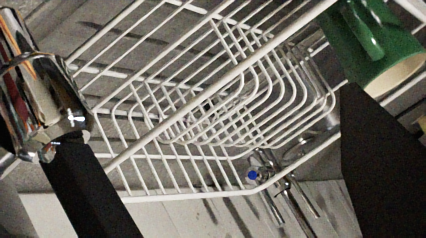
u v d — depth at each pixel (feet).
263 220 4.710
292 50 2.972
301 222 4.001
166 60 2.705
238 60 3.038
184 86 2.778
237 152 4.087
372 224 0.169
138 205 3.697
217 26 2.451
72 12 2.077
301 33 3.123
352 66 2.616
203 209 4.190
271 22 2.874
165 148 3.447
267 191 3.886
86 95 2.618
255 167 3.916
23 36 1.033
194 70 2.907
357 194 0.182
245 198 4.697
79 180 0.952
